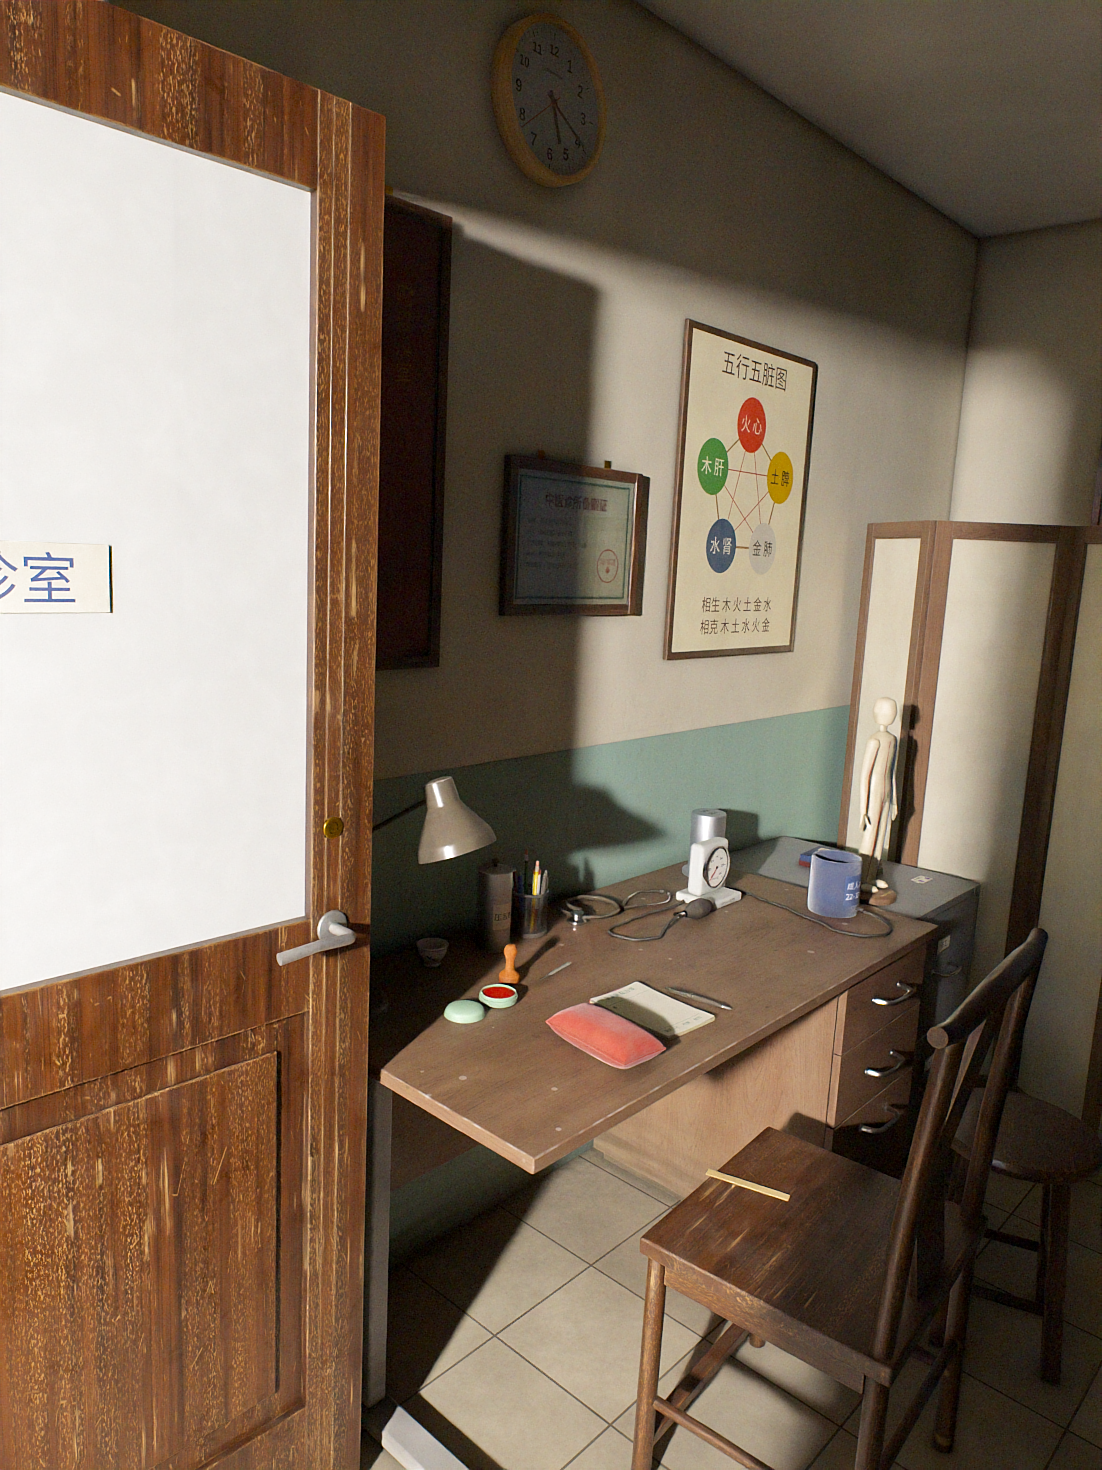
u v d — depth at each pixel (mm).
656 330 2450
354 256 1370
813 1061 2220
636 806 2667
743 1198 1794
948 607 2926
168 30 1161
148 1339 1399
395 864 2087
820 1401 1941
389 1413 1821
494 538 2160
